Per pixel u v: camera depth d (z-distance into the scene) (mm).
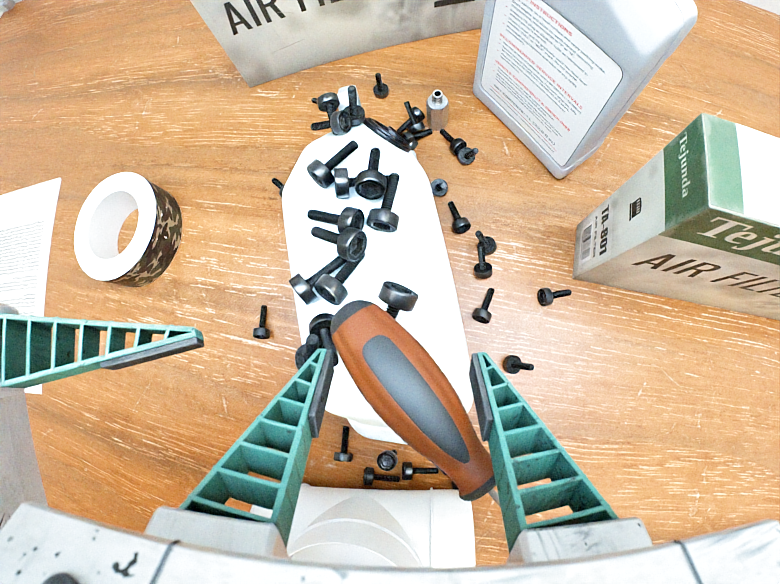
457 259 359
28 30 499
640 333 333
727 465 302
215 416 355
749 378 313
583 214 355
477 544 316
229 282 375
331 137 274
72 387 375
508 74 305
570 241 352
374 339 117
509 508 81
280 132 397
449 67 392
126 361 99
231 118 406
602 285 343
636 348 331
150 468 352
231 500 341
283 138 395
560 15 209
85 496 353
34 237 413
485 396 112
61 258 403
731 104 359
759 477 295
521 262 353
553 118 297
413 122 370
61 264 401
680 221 175
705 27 378
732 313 325
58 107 448
